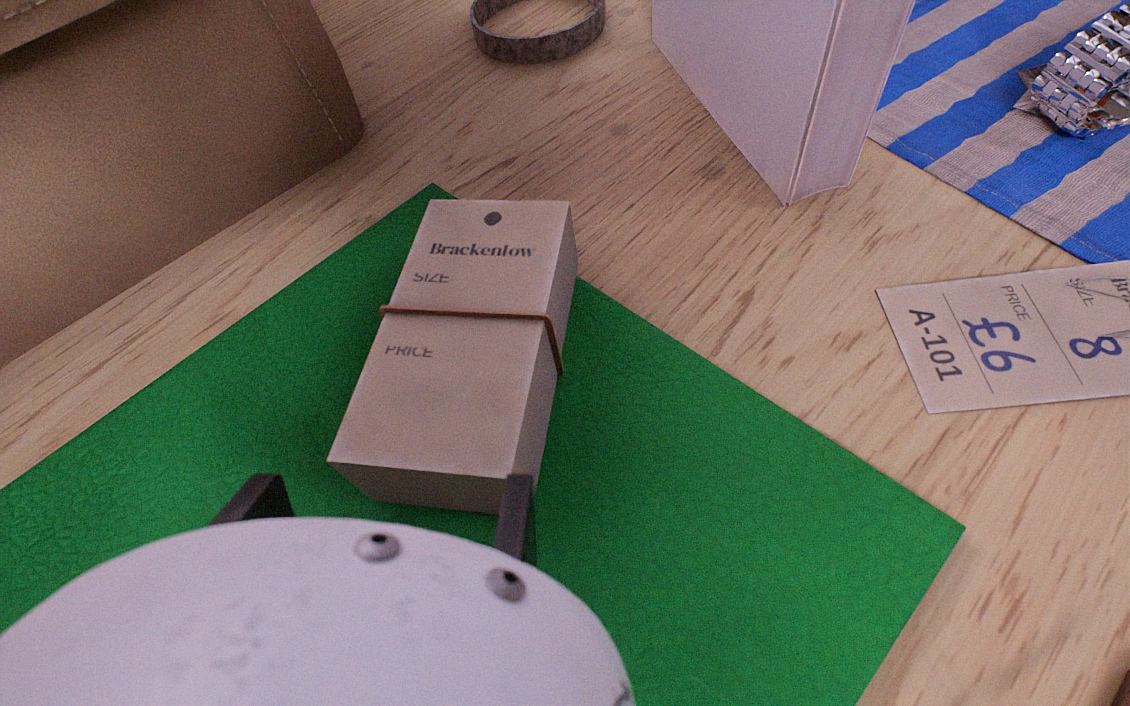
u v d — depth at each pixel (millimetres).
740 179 220
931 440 156
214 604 51
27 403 199
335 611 51
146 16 180
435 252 170
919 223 198
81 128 180
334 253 216
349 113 249
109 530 164
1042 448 152
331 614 50
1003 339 169
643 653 132
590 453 160
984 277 181
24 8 152
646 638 134
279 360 191
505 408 138
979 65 238
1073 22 247
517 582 60
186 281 223
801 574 137
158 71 188
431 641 51
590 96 259
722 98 228
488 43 280
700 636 133
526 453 142
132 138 192
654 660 131
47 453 187
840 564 138
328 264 213
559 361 168
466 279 163
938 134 219
